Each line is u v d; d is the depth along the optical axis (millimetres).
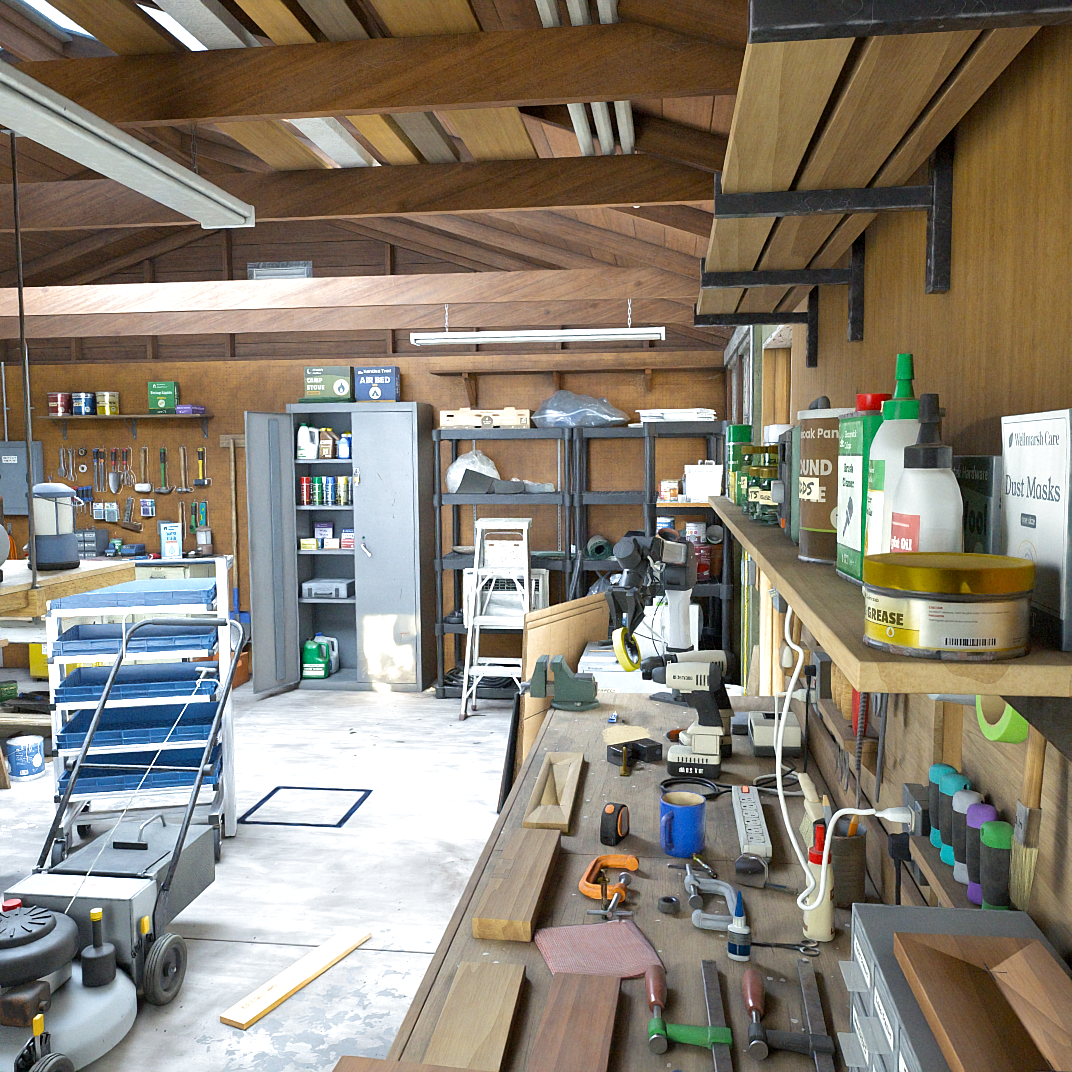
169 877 3032
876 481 794
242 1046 2717
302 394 7154
